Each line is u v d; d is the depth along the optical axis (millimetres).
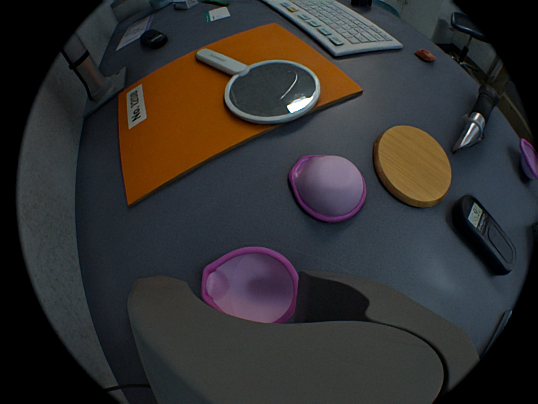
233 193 230
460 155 228
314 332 53
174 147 251
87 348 145
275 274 192
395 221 207
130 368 160
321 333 52
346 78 275
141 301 59
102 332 176
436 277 181
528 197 194
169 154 248
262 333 51
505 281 160
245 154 246
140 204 233
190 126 261
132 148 258
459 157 227
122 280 201
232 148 248
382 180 219
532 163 200
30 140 158
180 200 231
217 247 210
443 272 181
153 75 319
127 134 270
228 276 185
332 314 96
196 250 210
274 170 236
